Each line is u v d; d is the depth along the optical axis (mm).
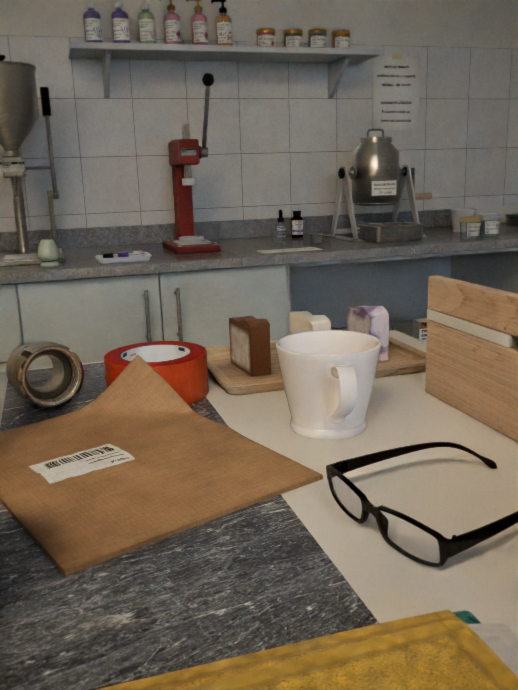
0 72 1920
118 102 2445
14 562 442
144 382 708
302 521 484
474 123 2887
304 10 2574
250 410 716
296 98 2635
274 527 475
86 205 2491
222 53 2358
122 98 2446
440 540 406
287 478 543
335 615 379
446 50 2775
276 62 2581
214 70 2519
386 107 2750
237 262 2049
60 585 415
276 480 539
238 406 729
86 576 424
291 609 385
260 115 2608
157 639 364
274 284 2133
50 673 341
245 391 762
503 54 2855
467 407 679
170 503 507
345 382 570
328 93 2660
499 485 529
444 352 709
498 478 541
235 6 2496
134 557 443
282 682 311
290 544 453
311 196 2743
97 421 682
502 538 454
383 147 2392
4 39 2292
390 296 2933
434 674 313
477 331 649
